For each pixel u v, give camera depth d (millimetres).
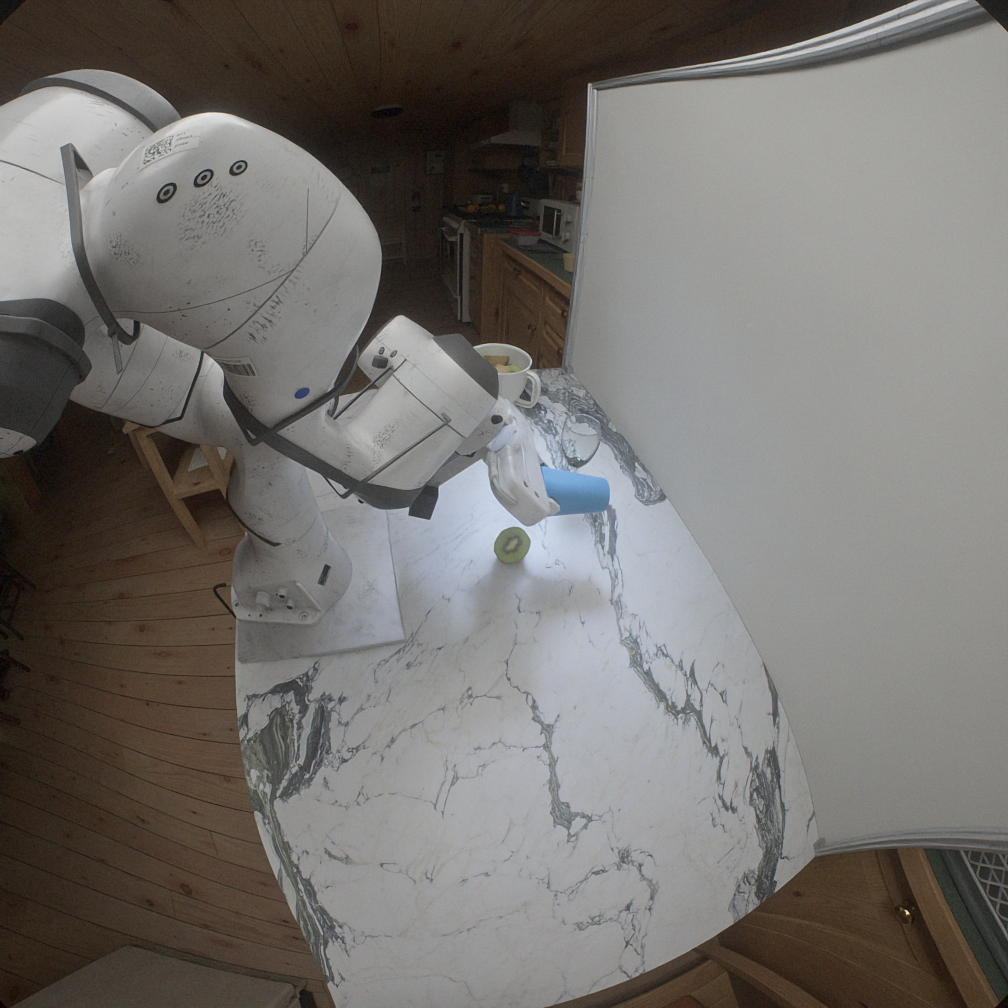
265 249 102
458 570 642
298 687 489
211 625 1252
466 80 1086
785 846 277
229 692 1087
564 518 723
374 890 291
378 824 370
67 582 1142
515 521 714
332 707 477
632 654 553
